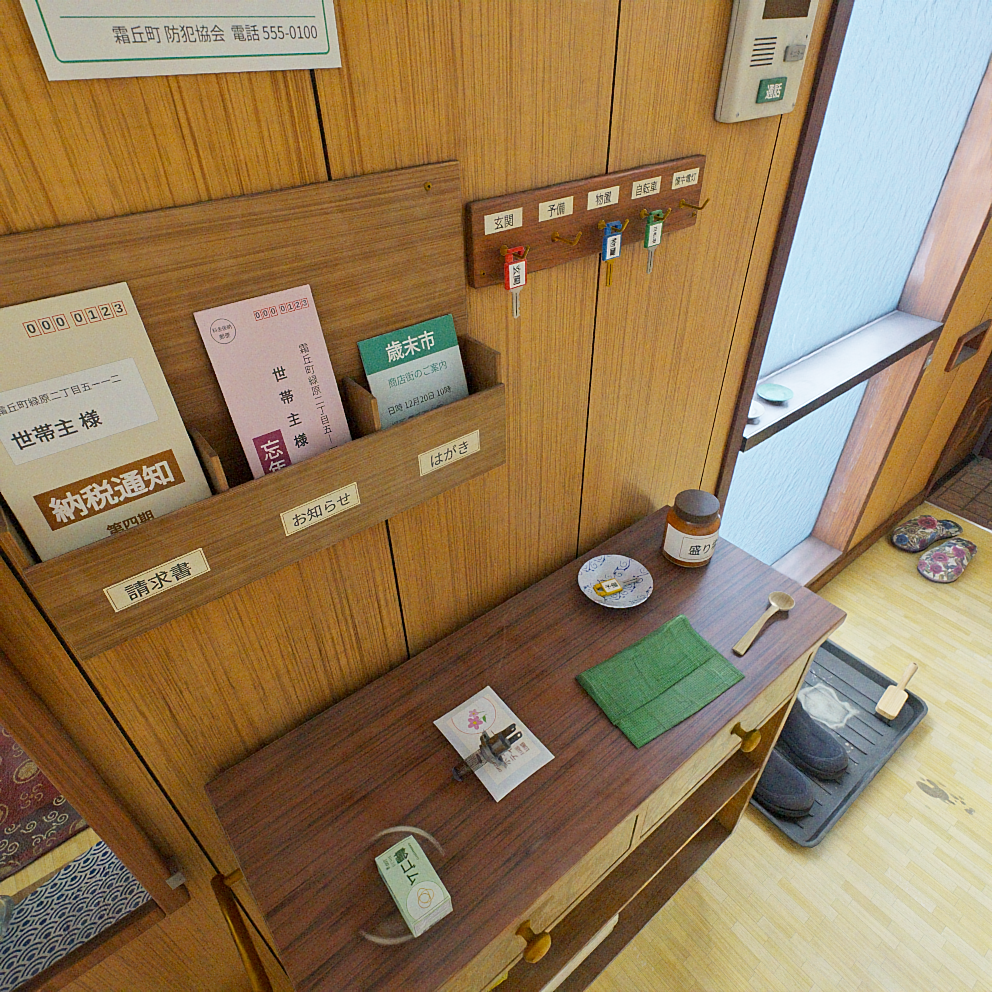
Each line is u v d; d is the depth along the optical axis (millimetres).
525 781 717
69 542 479
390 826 680
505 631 888
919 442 2035
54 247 414
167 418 492
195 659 651
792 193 907
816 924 1338
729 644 864
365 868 647
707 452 1146
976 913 1349
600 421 894
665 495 1122
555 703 796
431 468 637
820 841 1437
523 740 745
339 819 687
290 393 548
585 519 994
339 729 772
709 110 736
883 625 1968
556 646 866
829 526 2055
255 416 536
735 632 880
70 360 441
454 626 910
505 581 937
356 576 739
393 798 704
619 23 606
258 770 732
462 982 650
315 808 697
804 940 1316
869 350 1460
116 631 505
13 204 396
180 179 445
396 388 619
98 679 592
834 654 1873
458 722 764
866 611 2014
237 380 518
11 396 428
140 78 405
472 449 661
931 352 1645
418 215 564
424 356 628
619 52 622
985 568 2155
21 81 372
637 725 766
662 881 1238
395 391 619
